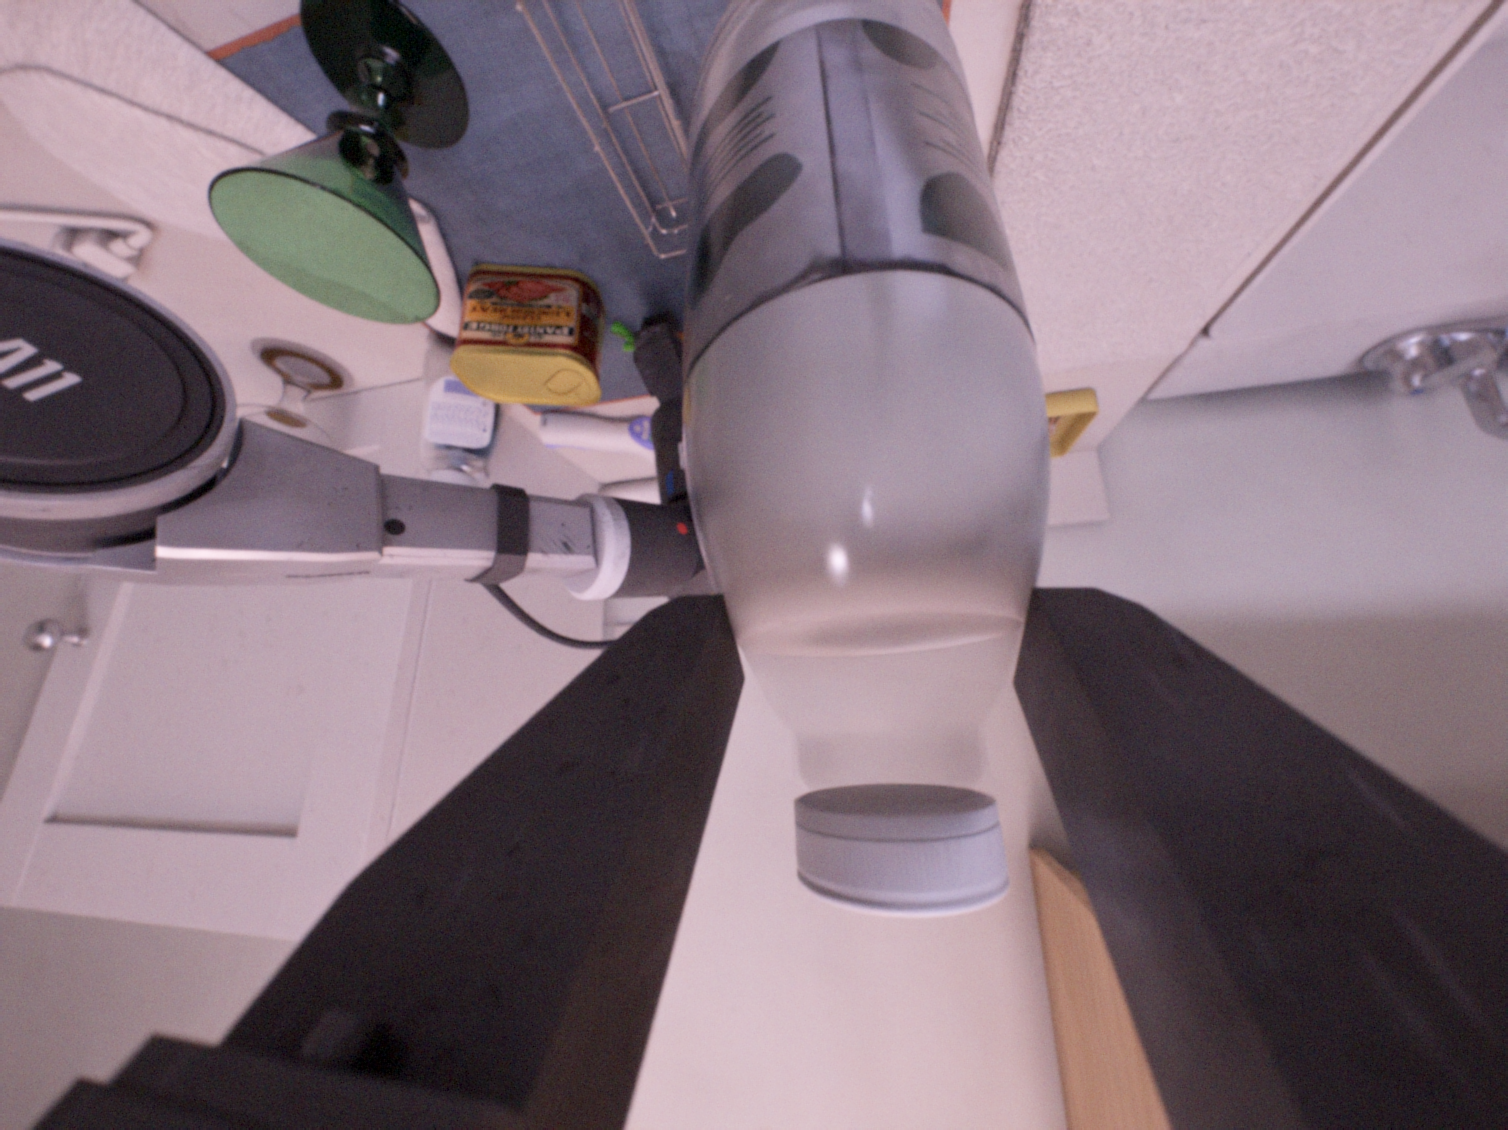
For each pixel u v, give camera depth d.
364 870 0.058
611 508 0.240
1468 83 0.509
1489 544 0.538
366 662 0.404
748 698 0.683
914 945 0.566
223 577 0.155
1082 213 0.303
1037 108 0.250
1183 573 0.599
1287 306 0.508
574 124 0.268
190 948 0.787
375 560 0.165
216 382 0.127
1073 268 0.343
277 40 0.232
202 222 0.312
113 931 0.831
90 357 0.111
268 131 0.263
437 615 0.434
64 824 0.436
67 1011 0.811
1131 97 0.244
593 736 0.070
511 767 0.067
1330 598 0.559
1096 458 0.640
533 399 0.384
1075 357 0.407
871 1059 0.549
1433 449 0.572
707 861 0.641
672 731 0.069
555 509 0.220
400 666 0.399
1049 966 0.516
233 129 0.262
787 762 0.649
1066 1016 0.474
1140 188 0.289
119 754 0.452
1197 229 0.314
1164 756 0.055
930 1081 0.532
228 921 0.372
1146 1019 0.052
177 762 0.434
